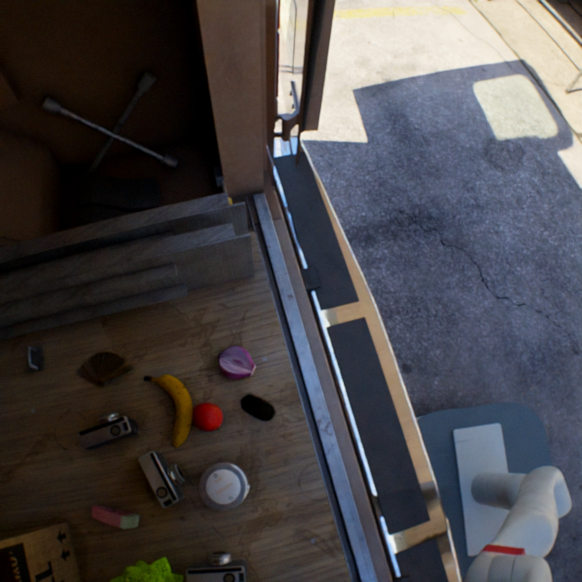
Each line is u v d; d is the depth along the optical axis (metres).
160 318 0.938
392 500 0.869
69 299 0.780
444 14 2.340
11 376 0.866
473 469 1.023
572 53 2.292
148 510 0.772
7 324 0.859
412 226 1.677
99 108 0.960
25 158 0.936
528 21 2.403
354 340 1.018
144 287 0.884
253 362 0.866
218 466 0.733
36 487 0.773
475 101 2.007
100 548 0.733
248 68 0.717
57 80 0.844
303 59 0.849
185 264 0.840
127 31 0.794
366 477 0.895
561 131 1.965
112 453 0.814
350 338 1.019
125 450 0.818
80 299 0.851
